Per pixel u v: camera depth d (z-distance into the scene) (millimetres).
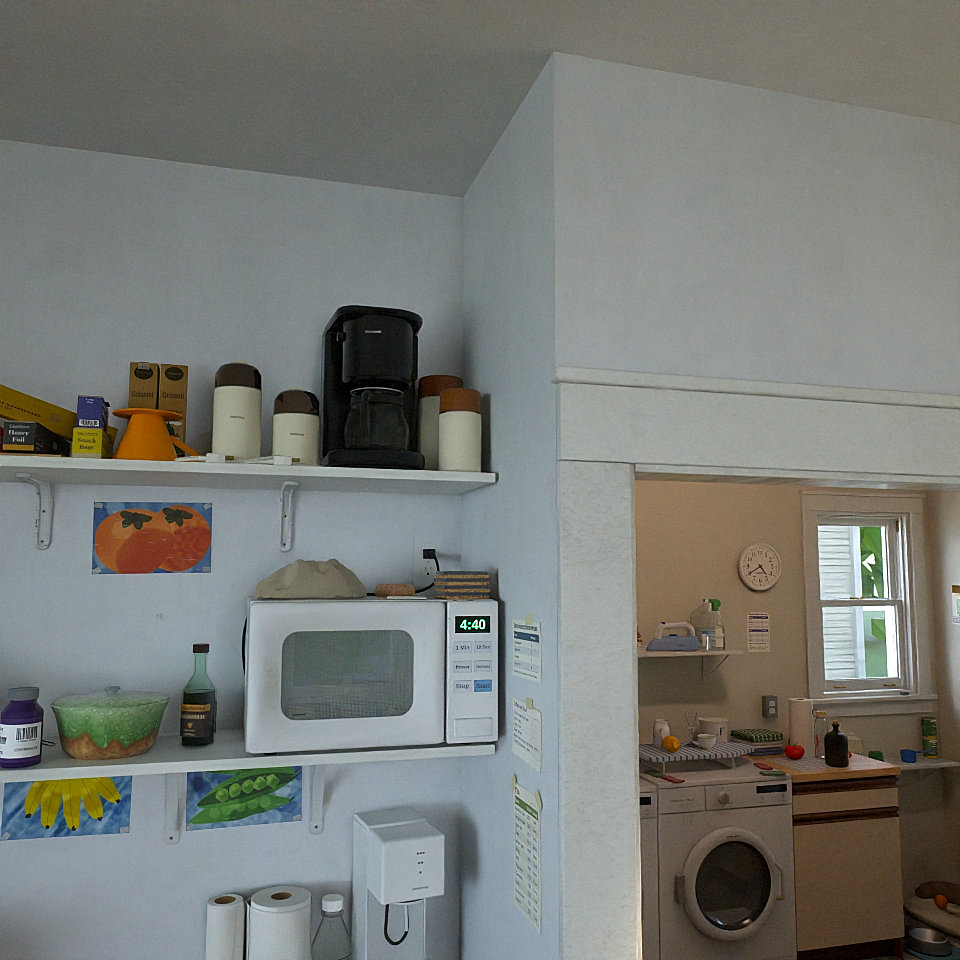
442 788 1917
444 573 1650
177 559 1809
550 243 1471
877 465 1562
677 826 3775
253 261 1917
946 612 4952
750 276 1552
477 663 1604
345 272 1972
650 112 1528
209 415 1858
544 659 1437
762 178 1580
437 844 1679
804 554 4818
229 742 1666
